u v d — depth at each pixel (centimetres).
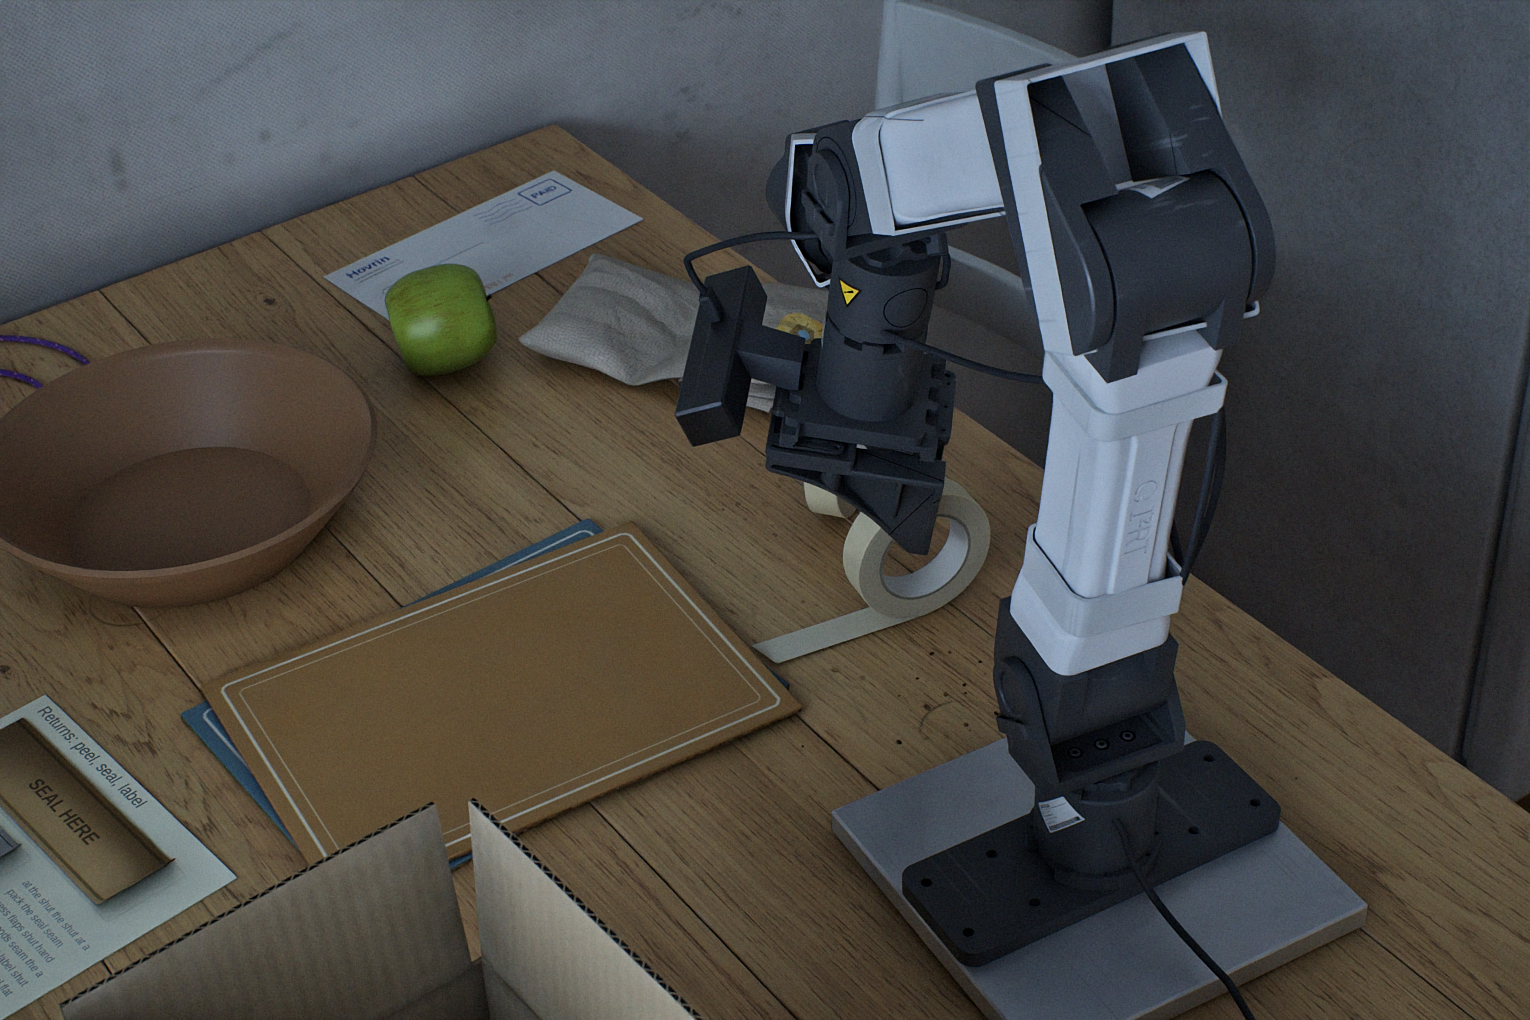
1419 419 218.2
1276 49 215.5
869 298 130.8
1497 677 222.5
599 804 136.5
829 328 134.5
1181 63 106.0
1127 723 125.7
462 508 159.0
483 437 165.3
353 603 151.7
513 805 135.5
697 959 127.0
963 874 127.1
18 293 181.6
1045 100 103.9
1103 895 125.5
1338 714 139.5
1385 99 206.8
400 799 136.3
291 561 154.3
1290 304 226.8
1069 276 102.7
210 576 146.6
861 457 137.9
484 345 168.7
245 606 152.0
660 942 128.0
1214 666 143.3
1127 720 125.9
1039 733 121.3
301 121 188.7
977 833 130.8
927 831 131.1
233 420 164.4
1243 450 240.8
